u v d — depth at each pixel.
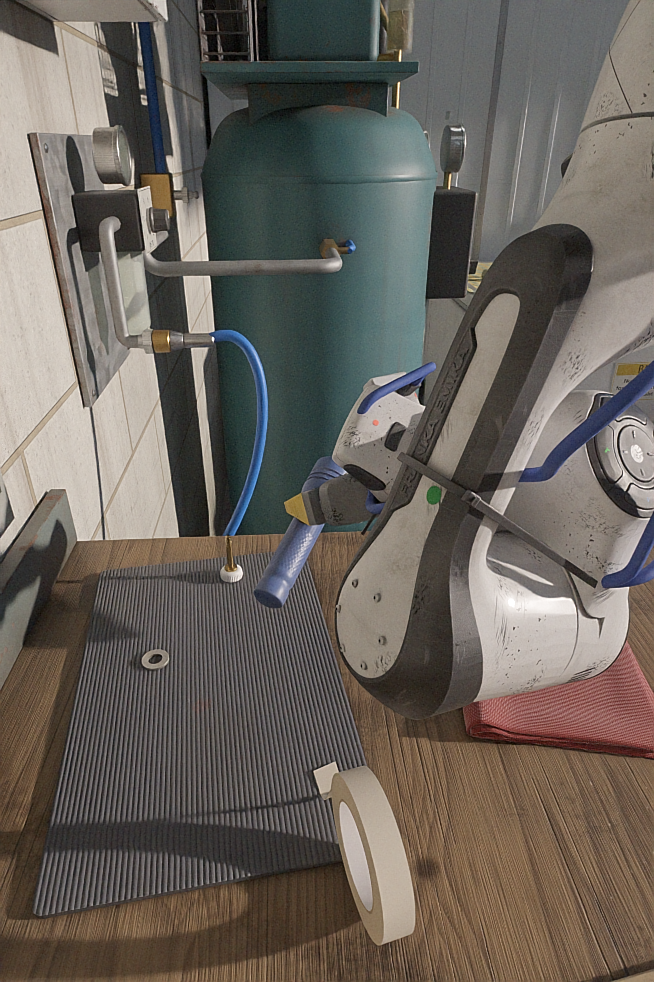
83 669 0.543
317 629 0.586
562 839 0.412
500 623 0.311
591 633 0.343
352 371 1.311
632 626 0.593
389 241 1.211
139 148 1.208
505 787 0.446
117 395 0.997
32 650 0.570
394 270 1.248
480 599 0.305
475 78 2.255
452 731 0.488
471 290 1.976
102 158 0.757
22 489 0.632
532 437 0.286
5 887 0.387
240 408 1.428
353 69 0.967
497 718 0.485
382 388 0.429
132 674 0.537
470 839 0.412
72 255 0.769
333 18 1.010
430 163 1.243
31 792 0.444
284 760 0.461
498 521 0.294
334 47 1.029
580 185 0.290
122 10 0.696
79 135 0.811
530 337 0.272
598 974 0.345
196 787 0.442
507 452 0.283
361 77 1.039
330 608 0.619
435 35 2.184
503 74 2.254
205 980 0.344
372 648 0.313
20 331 0.639
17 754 0.472
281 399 1.347
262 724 0.490
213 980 0.344
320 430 1.369
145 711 0.502
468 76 2.251
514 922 0.368
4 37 0.622
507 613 0.314
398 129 1.166
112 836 0.411
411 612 0.299
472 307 0.304
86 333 0.814
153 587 0.643
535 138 2.361
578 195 0.288
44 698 0.520
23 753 0.473
